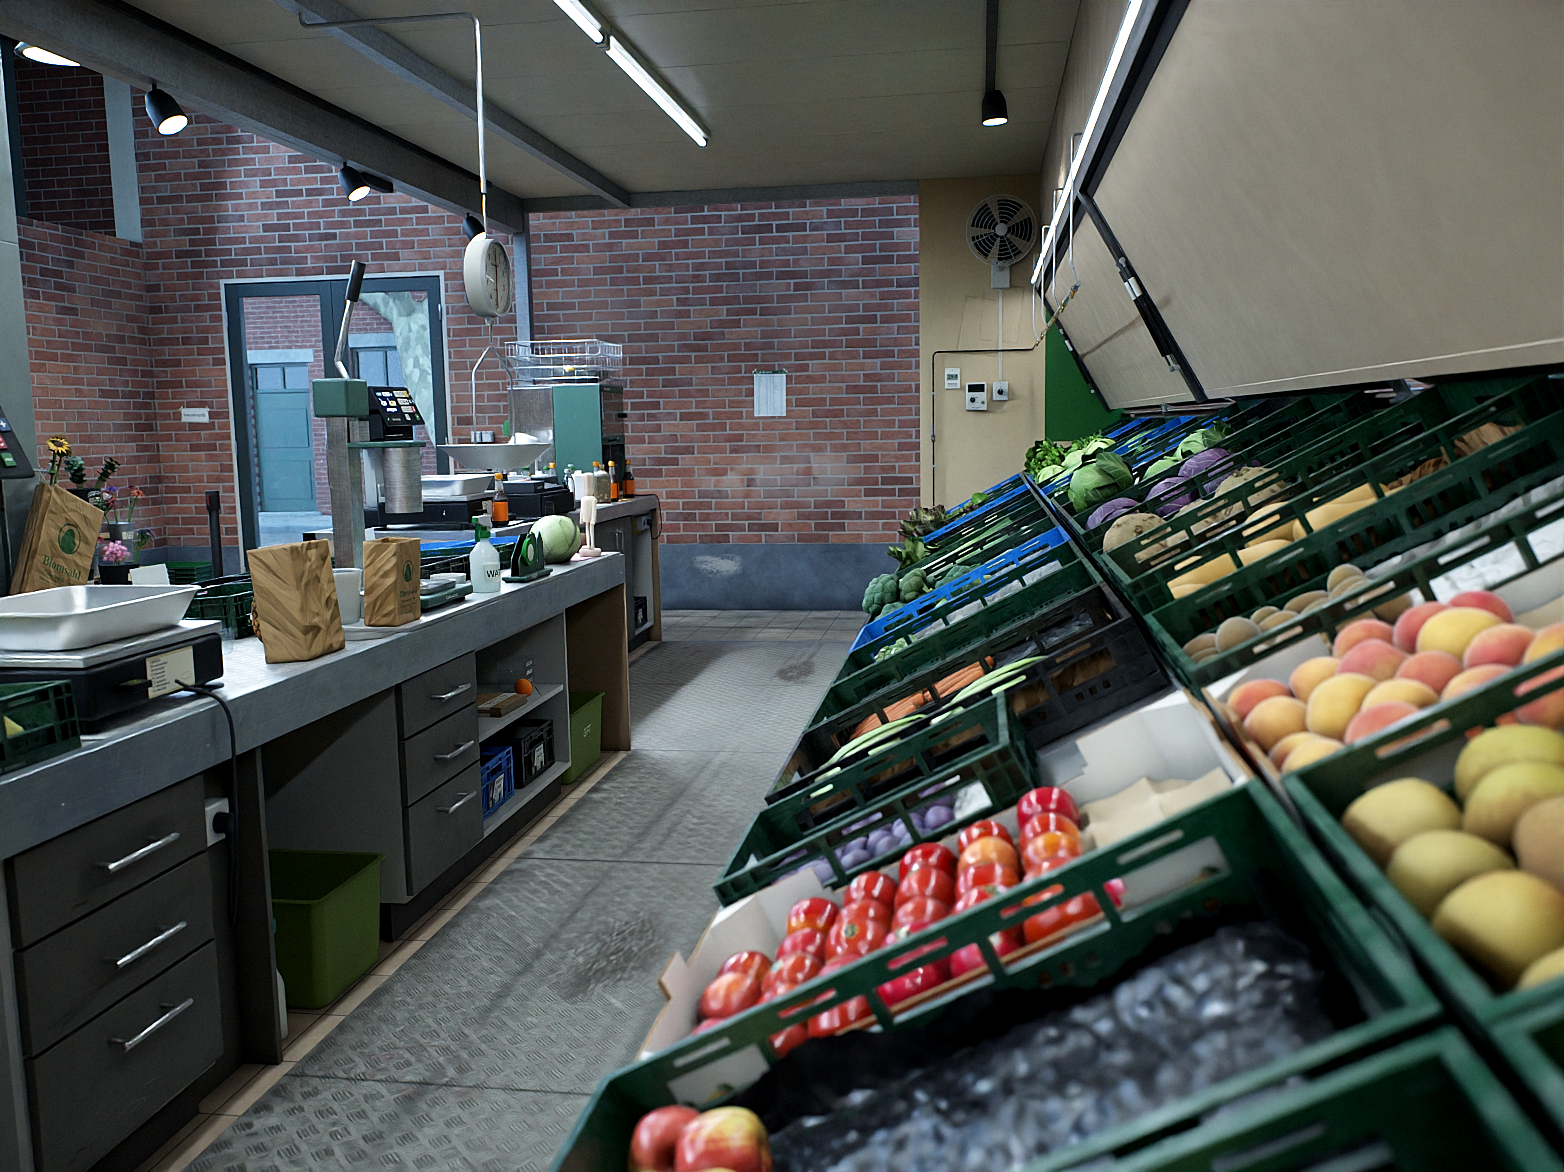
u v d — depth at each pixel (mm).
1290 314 2523
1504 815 789
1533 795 786
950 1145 848
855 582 8481
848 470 8396
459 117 5347
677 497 8598
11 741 1838
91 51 3736
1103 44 3278
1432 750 935
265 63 4520
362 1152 2193
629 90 4972
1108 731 1393
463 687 3264
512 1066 2480
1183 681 1609
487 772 3666
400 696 3013
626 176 6660
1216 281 2957
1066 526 3493
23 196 7909
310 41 4277
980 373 6968
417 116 5316
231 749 2292
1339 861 816
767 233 8282
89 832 1955
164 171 8868
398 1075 2454
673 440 8551
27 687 1953
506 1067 2477
